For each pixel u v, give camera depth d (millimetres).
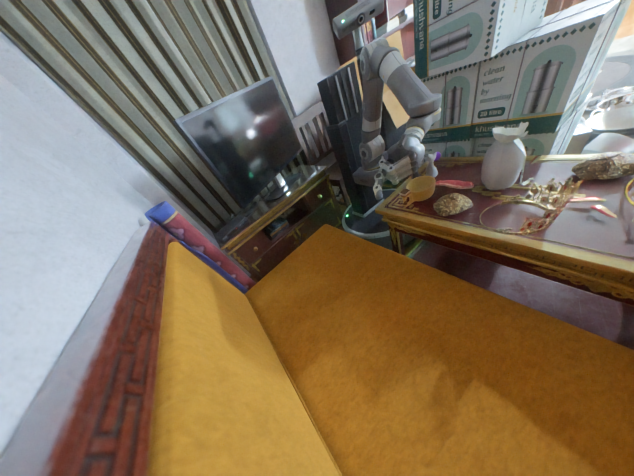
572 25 553
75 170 753
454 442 428
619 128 1226
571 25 555
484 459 397
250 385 417
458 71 788
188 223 946
